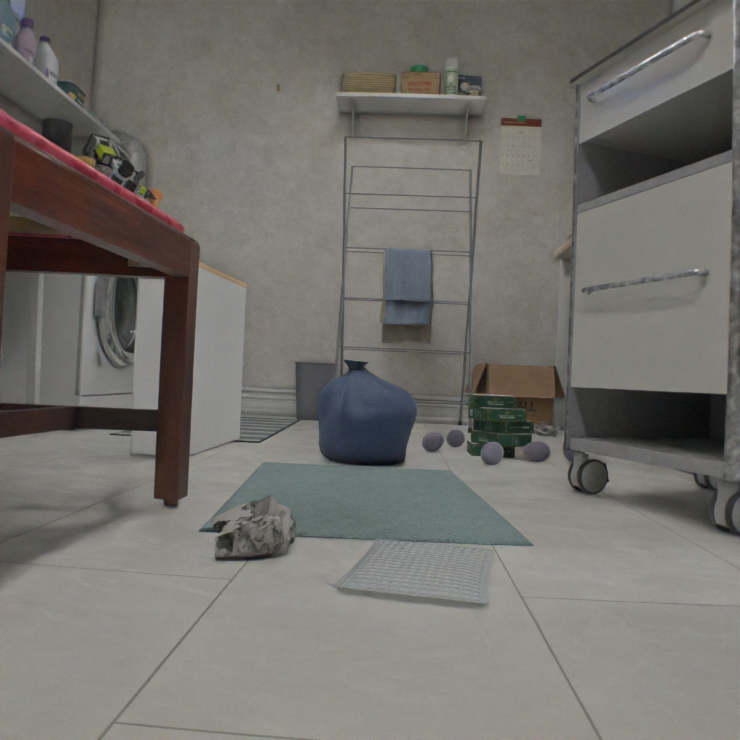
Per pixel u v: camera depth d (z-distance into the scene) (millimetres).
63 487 1187
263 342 3513
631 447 1223
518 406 3060
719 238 1052
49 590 643
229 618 598
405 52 3507
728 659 545
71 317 2189
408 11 3511
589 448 1338
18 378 2194
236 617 602
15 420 915
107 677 469
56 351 2189
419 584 688
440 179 3484
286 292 3512
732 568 835
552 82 3465
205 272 1761
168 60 3570
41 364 2191
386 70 3510
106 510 1019
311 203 3515
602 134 1353
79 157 2322
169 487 1068
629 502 1304
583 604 679
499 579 757
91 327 2237
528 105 3469
